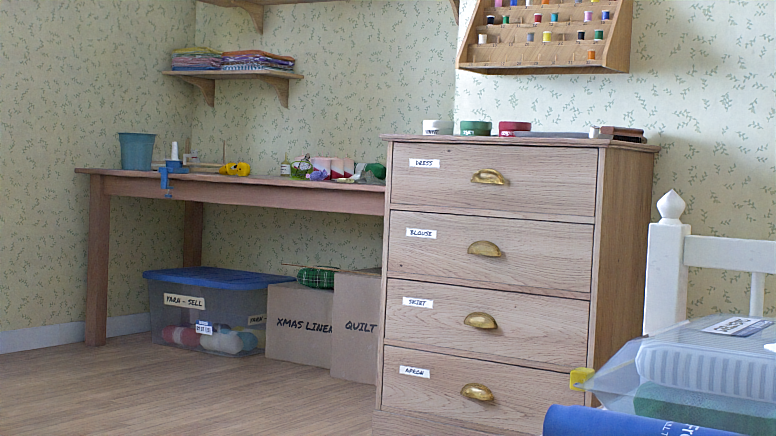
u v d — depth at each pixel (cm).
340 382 384.1
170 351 430.2
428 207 287.1
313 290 411.6
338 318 389.7
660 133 292.8
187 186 405.1
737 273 282.0
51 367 388.3
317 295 410.5
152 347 437.4
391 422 294.2
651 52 293.8
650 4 293.8
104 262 433.7
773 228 276.7
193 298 430.3
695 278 288.2
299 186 366.3
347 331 387.5
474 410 280.4
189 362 409.1
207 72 455.9
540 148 268.5
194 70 462.4
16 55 407.8
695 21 287.0
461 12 326.8
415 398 290.5
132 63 460.0
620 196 270.6
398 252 292.7
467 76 326.0
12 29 405.5
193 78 473.8
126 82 457.7
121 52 454.1
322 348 409.7
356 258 444.5
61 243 432.7
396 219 292.9
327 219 452.5
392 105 433.2
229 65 450.3
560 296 266.2
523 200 271.4
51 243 428.3
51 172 425.9
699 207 287.2
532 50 297.7
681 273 149.3
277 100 466.5
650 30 293.9
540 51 296.4
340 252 449.0
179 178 397.6
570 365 265.0
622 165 270.3
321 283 415.1
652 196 294.4
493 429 277.3
